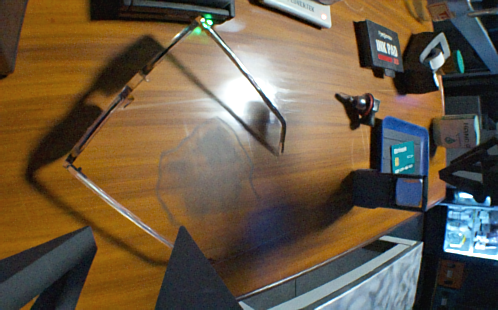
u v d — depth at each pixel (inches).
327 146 13.16
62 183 7.07
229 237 10.29
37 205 6.62
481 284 98.71
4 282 2.03
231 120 10.21
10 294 2.07
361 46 14.87
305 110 12.29
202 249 9.68
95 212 7.64
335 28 13.53
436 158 21.96
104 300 7.69
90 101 7.47
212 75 9.72
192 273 2.53
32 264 2.51
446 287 99.47
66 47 6.89
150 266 8.61
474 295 101.08
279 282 11.79
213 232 9.92
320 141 12.87
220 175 10.00
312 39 12.53
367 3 15.51
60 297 2.88
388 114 16.53
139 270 8.40
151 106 8.56
